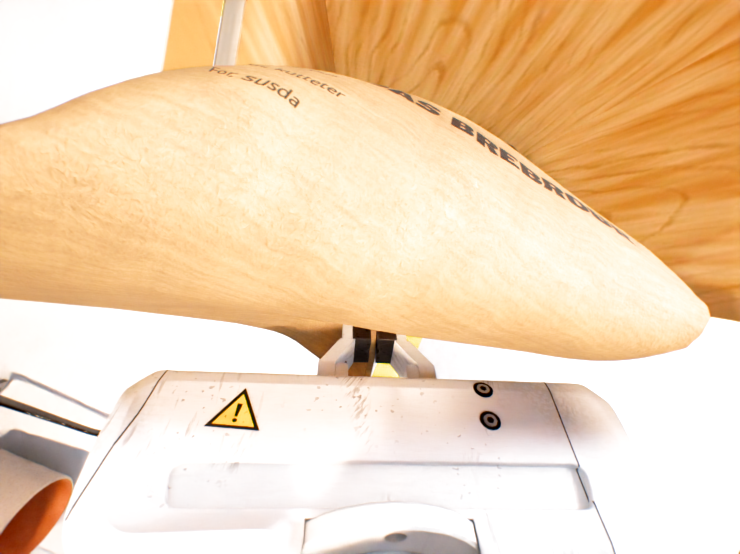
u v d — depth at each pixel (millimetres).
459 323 113
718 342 122
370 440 142
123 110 77
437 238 99
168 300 132
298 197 90
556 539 121
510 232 106
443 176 103
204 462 132
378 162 96
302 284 102
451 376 453
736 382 504
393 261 98
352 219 94
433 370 181
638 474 141
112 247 90
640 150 288
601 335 114
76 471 401
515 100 328
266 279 101
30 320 394
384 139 100
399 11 254
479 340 126
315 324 224
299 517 119
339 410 150
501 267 105
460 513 125
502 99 329
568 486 138
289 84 94
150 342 409
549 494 135
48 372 397
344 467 135
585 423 156
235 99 85
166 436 136
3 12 389
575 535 122
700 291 235
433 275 101
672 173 262
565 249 112
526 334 116
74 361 400
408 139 104
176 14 103
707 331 121
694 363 496
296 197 90
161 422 139
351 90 105
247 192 87
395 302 106
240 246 93
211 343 418
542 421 155
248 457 133
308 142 90
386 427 146
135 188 81
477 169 111
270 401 150
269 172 87
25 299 163
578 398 166
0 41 389
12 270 95
